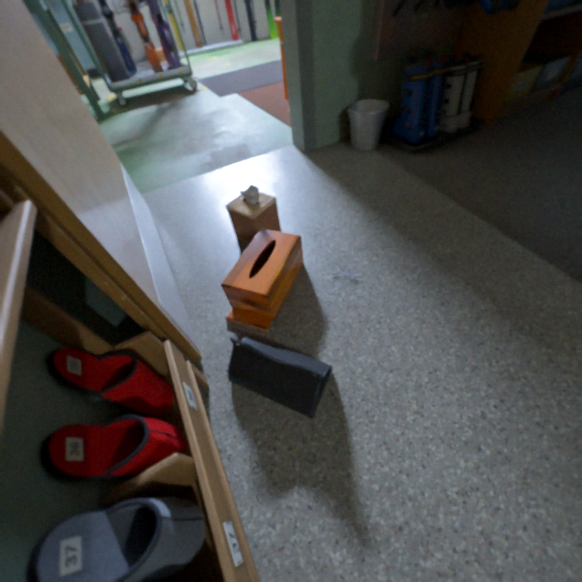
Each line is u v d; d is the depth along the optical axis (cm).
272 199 96.3
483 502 51.2
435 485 53.4
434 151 139.3
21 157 30.2
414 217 106.7
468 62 133.5
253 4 370.0
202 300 88.8
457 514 50.4
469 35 143.2
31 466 28.0
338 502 53.0
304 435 61.0
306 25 112.0
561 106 161.0
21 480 26.4
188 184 139.2
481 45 140.6
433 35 136.3
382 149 145.6
